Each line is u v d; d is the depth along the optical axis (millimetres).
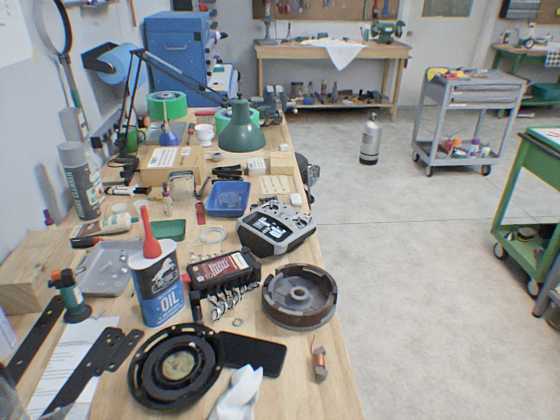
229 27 4626
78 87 1329
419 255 2472
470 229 2739
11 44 958
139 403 656
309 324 787
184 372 663
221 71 2753
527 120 4947
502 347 1853
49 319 808
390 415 1556
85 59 1363
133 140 1567
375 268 2355
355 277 2282
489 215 2907
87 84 1403
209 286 859
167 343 718
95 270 951
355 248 2529
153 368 684
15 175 961
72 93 1222
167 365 677
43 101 1101
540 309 1987
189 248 1036
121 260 979
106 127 1506
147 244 727
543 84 5173
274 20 4201
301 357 741
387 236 2652
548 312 2053
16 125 971
